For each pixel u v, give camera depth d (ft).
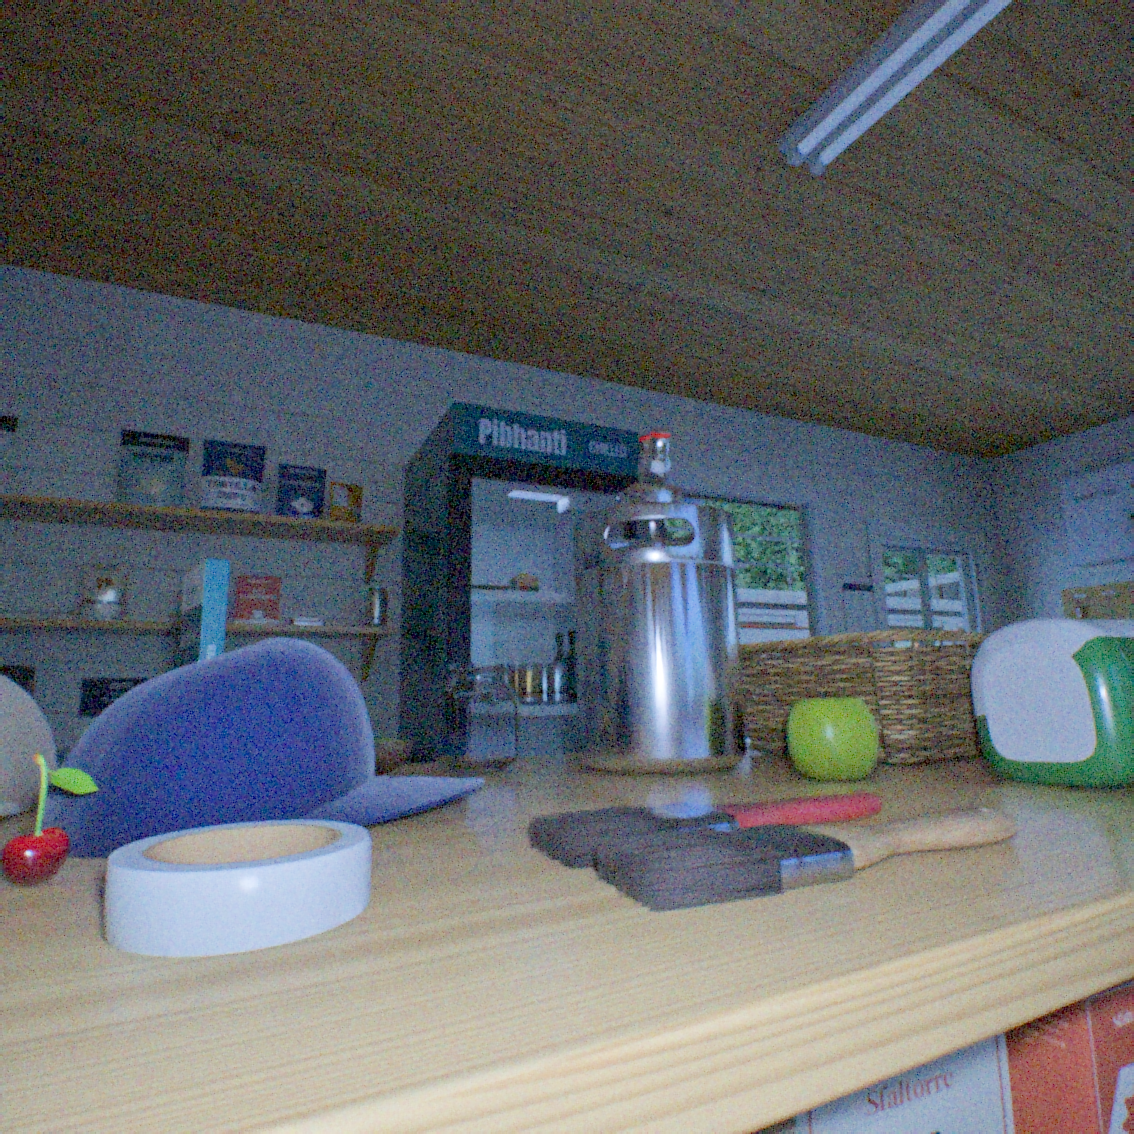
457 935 0.742
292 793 1.240
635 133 5.279
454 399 8.513
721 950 0.684
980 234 6.539
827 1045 0.586
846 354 8.934
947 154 5.526
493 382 8.793
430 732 6.219
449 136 5.269
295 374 7.705
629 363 9.083
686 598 2.111
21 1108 0.429
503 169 5.625
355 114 5.039
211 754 1.185
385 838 1.246
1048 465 12.281
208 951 0.690
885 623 11.150
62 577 6.414
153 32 4.339
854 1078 0.592
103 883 0.963
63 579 6.415
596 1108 0.489
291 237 6.401
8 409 6.446
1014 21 4.378
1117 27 4.411
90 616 6.041
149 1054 0.497
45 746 1.646
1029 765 1.687
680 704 2.048
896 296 7.596
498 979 0.626
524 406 8.932
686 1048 0.528
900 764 2.185
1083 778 1.572
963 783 1.744
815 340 8.556
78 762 1.197
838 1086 0.584
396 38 4.446
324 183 5.726
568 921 0.781
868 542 11.329
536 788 1.848
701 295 7.523
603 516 2.218
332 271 6.943
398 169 5.595
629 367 9.197
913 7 4.242
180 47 4.452
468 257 6.775
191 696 1.234
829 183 5.846
